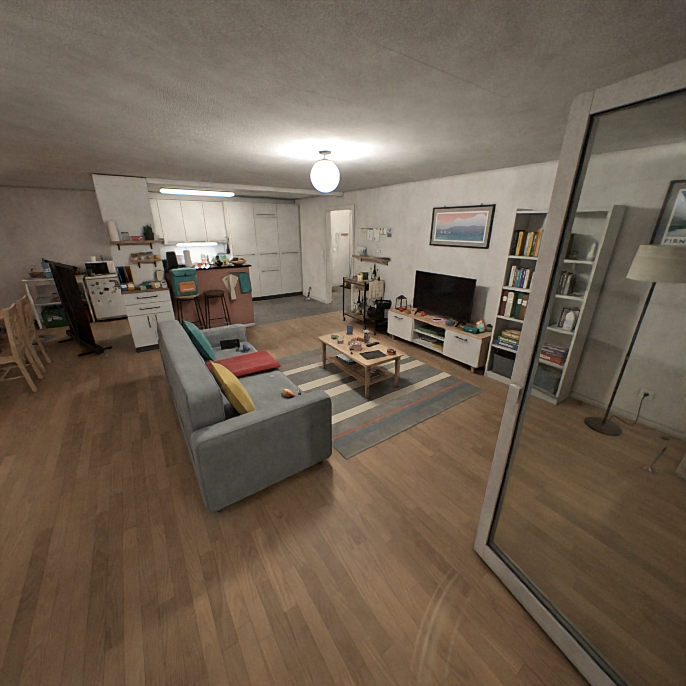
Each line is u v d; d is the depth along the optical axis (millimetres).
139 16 942
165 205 5996
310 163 3163
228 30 1009
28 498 2050
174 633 1373
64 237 5562
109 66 1239
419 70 1265
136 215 4138
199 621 1415
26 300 3662
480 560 1676
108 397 3253
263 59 1184
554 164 2996
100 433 2691
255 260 7076
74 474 2248
